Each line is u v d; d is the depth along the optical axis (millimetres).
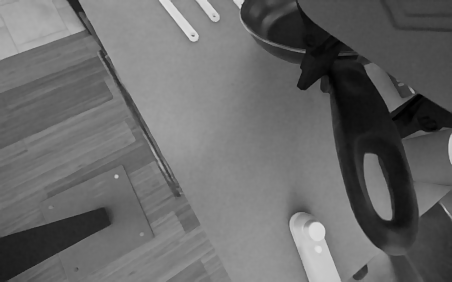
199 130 366
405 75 84
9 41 1261
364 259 359
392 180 101
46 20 1321
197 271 1142
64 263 1054
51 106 1216
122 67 371
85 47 1320
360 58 187
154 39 391
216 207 343
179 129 362
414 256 583
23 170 1127
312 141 393
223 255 329
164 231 1161
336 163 390
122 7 396
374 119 119
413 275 599
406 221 88
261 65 412
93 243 1090
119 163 1203
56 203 1105
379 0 75
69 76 1267
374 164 401
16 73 1227
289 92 408
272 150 378
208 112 376
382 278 585
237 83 396
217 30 414
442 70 73
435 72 76
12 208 1083
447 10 63
